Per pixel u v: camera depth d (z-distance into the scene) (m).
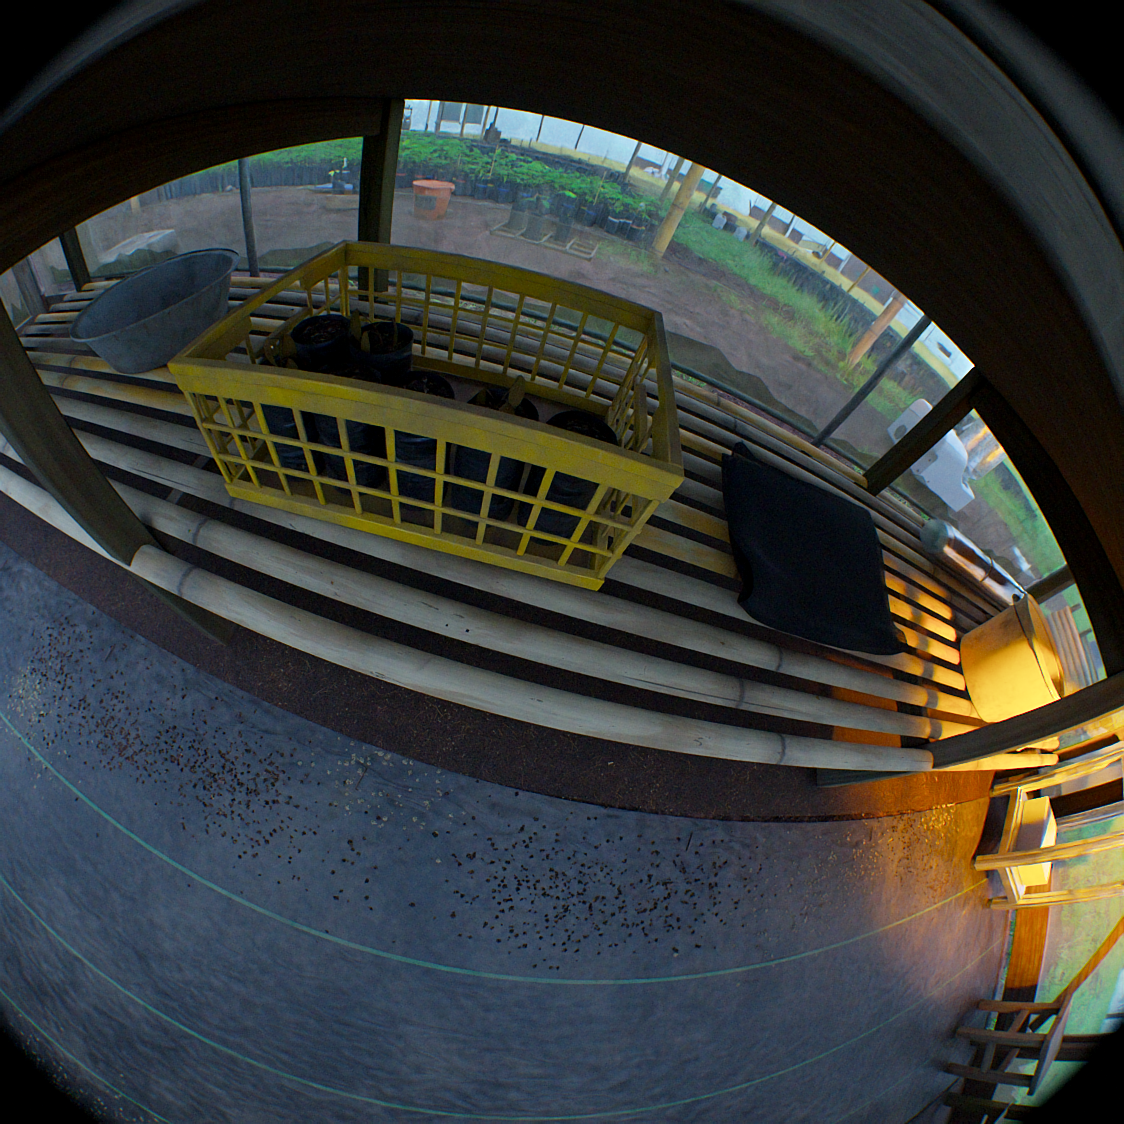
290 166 1.890
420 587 0.708
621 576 0.476
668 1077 0.332
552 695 0.381
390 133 0.378
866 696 0.869
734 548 0.520
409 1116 0.217
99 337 0.294
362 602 0.377
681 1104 0.290
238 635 0.564
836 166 0.062
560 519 0.396
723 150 0.148
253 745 0.491
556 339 0.714
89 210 0.092
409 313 0.645
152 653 0.488
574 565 0.418
